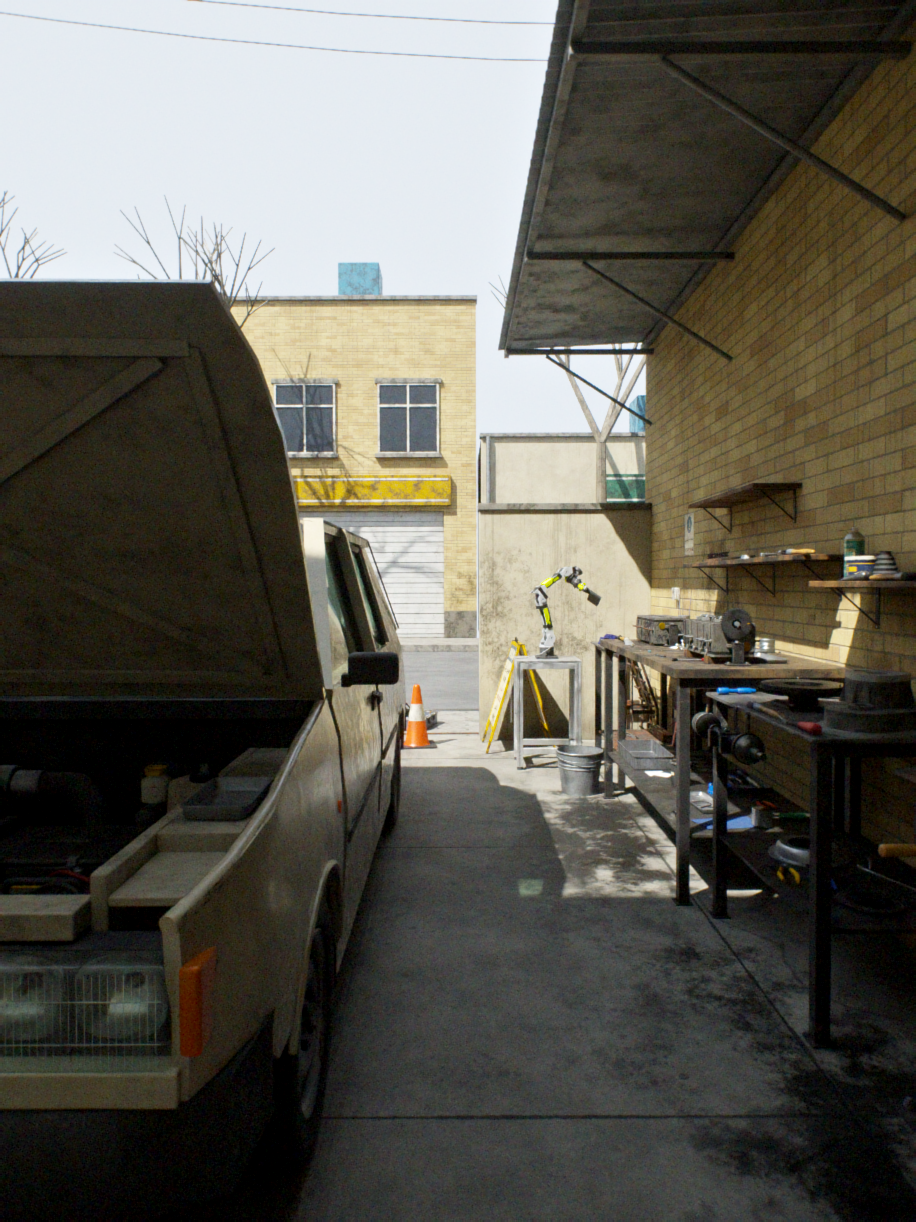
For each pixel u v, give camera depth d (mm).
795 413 3589
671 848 3728
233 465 1599
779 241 3760
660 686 5559
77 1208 1035
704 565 4181
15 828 1770
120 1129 1057
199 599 1836
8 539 1740
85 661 1963
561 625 6285
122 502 1671
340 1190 1635
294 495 1653
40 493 1660
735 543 4369
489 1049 2128
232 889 1189
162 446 1579
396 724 3779
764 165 3699
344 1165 1706
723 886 2954
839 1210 1579
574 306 5467
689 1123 1834
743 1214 1570
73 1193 1032
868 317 2950
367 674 2180
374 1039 2176
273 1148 1523
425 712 7141
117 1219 1057
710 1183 1651
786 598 3695
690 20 2702
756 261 4048
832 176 2693
